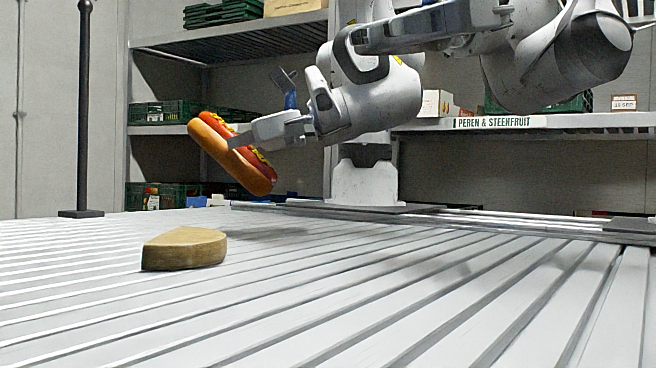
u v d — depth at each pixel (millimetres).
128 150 2732
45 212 2404
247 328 339
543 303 468
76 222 918
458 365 285
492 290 472
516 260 640
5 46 2230
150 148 2898
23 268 508
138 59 2809
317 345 311
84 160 995
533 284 502
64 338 310
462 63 2392
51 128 2414
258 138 749
